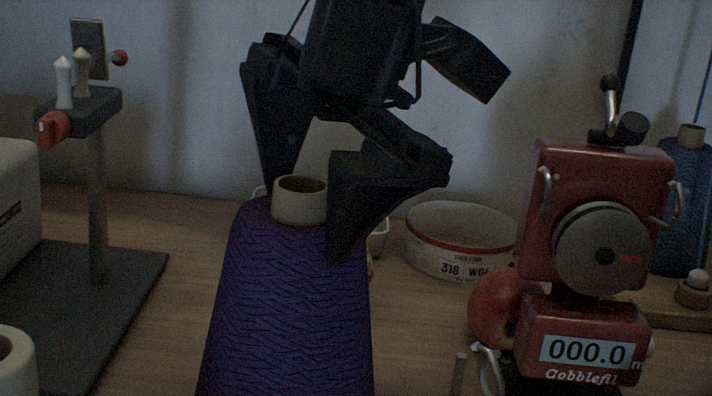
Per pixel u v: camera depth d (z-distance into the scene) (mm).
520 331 561
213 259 757
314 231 439
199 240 794
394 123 386
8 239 642
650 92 845
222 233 816
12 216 645
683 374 643
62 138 527
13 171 639
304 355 442
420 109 863
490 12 821
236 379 452
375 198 417
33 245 698
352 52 393
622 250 526
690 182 756
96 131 611
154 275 686
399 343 647
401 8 388
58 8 838
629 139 494
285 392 446
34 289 641
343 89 401
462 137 873
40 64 861
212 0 829
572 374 548
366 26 388
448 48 436
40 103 878
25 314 603
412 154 378
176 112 875
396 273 769
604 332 535
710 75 836
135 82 865
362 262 458
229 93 865
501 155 878
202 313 660
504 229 839
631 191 542
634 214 534
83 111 542
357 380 469
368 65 397
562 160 536
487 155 879
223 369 458
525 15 821
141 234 793
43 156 901
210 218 849
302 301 435
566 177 540
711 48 825
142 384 558
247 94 470
